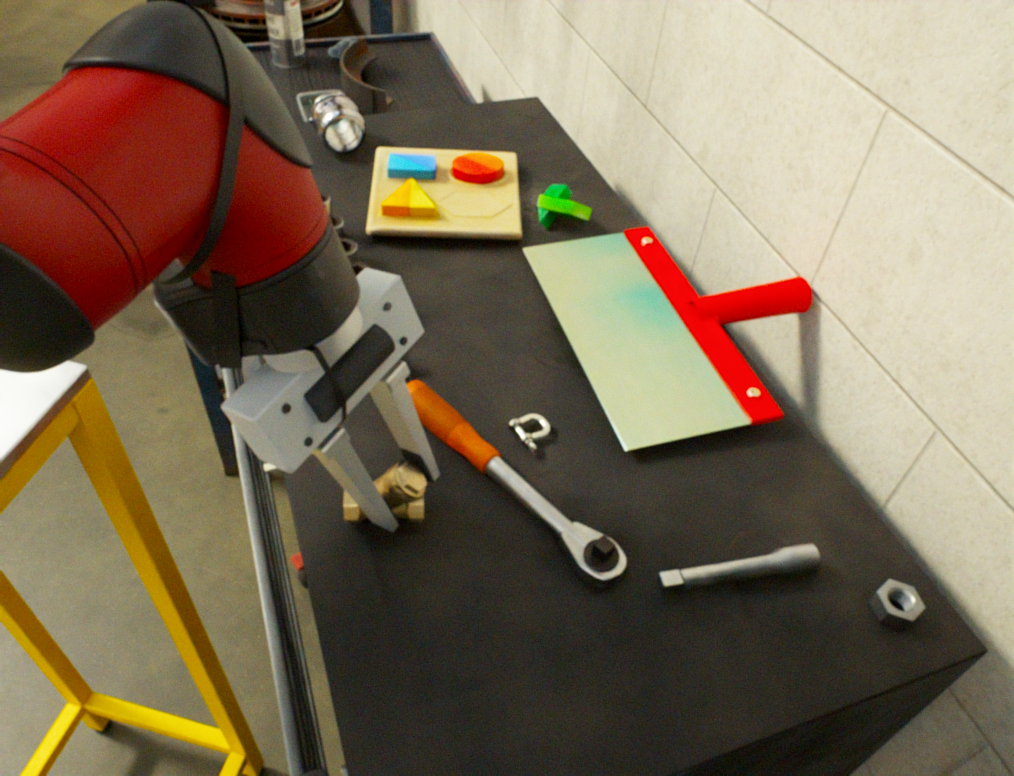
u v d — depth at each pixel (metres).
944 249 0.657
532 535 0.624
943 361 0.679
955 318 0.659
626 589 0.595
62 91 0.330
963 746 0.737
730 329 0.991
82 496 1.785
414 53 1.675
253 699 1.491
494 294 0.831
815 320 0.831
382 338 0.506
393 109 1.496
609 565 0.588
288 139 0.396
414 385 0.692
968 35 0.601
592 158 1.296
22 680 1.489
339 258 0.448
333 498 0.637
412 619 0.568
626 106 1.150
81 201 0.307
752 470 0.684
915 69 0.653
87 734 1.428
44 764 1.268
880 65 0.687
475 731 0.515
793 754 0.594
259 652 1.556
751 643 0.570
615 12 1.131
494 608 0.578
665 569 0.610
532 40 1.456
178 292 0.431
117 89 0.333
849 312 0.779
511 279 0.851
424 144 1.040
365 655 0.547
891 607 0.578
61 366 0.684
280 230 0.404
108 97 0.330
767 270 0.895
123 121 0.327
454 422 0.666
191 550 1.706
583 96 1.286
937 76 0.633
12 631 1.151
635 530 0.633
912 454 0.733
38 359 0.316
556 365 0.762
